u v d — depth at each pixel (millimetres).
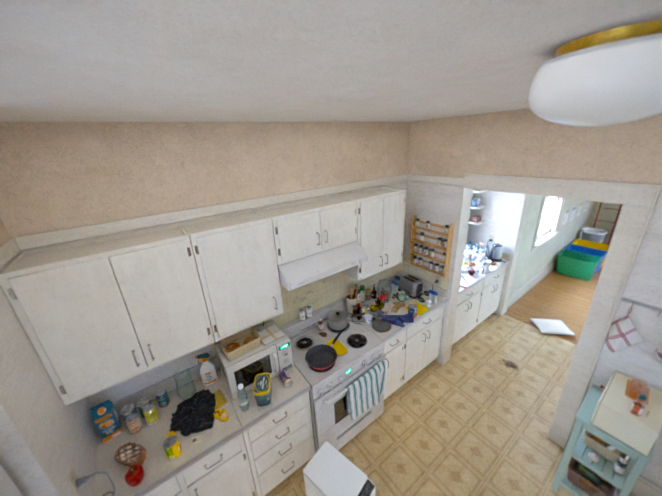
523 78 869
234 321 1819
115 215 1556
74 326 1316
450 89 1001
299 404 1980
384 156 2698
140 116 1289
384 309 2800
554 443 2349
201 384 2021
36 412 1136
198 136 1702
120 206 1560
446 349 3163
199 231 1644
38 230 1386
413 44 501
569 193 1875
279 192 2125
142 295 1456
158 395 1806
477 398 2787
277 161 2051
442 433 2476
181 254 1520
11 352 1088
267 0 323
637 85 455
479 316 3646
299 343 2367
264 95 925
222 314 1756
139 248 1404
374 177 2689
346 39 459
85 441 1498
